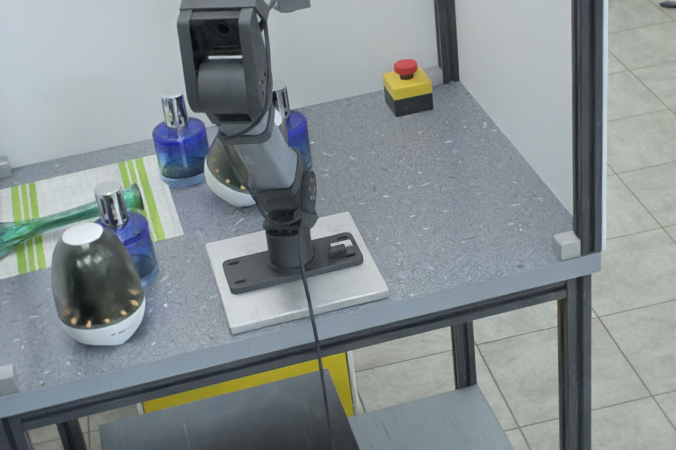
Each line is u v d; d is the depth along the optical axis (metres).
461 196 1.798
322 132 2.020
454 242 1.695
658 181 3.507
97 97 2.003
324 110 2.089
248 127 1.392
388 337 1.629
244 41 1.324
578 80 1.499
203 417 2.040
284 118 1.864
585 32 1.458
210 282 1.674
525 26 1.733
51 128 2.010
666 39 4.319
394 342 2.995
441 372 2.877
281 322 1.574
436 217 1.755
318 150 1.968
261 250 1.704
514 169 1.849
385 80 2.051
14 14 1.898
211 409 2.055
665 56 4.203
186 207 1.856
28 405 1.523
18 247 1.806
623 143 3.717
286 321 1.576
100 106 2.012
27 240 1.820
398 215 1.771
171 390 1.581
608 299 3.052
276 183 1.544
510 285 1.625
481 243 1.685
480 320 3.034
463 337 2.414
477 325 3.018
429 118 2.022
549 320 3.004
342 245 1.660
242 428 2.005
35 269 1.748
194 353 1.548
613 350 2.879
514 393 2.785
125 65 1.988
